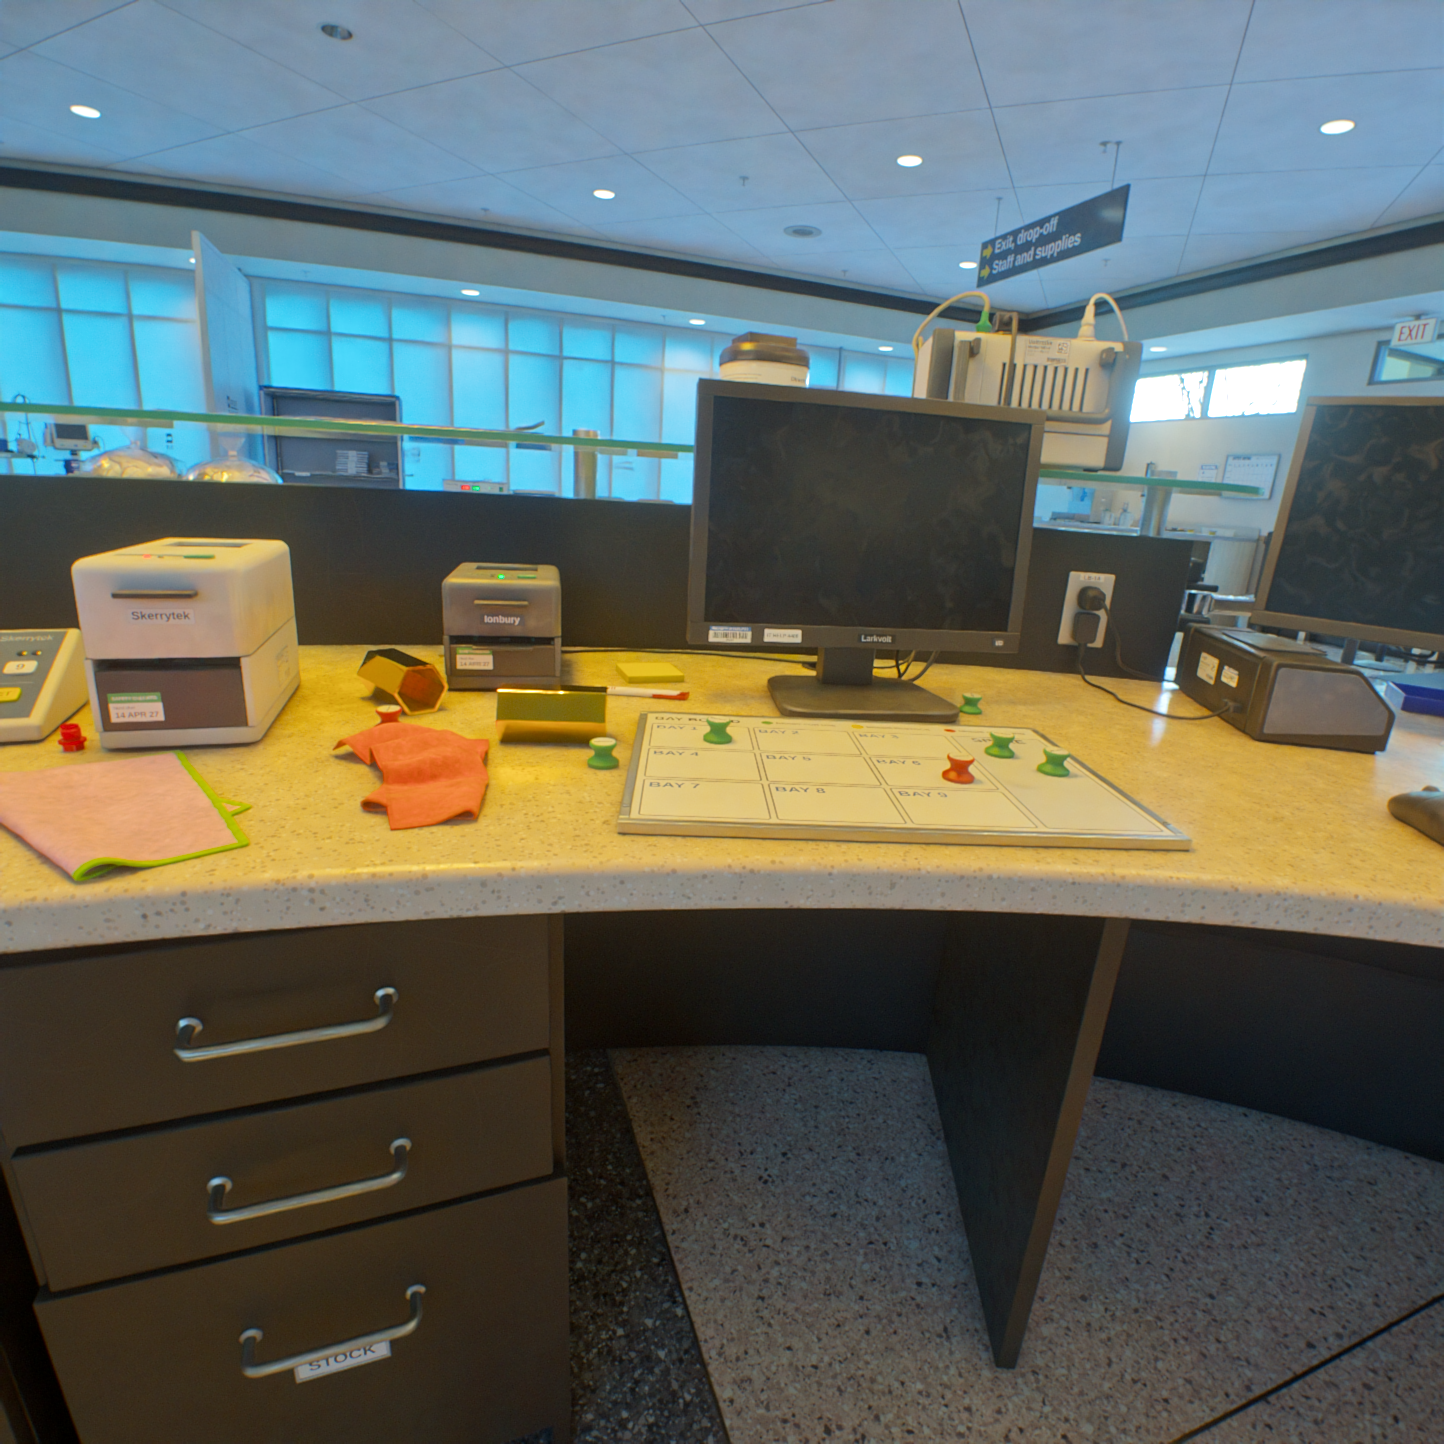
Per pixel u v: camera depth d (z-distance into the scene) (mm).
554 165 5819
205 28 4066
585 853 543
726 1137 1258
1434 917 548
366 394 7517
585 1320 958
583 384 8706
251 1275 595
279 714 800
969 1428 861
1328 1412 884
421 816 573
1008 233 5817
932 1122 1313
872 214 6454
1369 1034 1269
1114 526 8885
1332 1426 868
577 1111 1291
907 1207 1147
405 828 561
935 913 1393
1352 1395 903
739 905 554
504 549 1152
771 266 8169
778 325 8461
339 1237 615
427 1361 685
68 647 754
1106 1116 1344
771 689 977
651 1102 1321
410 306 7919
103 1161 527
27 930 445
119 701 654
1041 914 925
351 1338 611
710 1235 1085
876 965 1428
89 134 5470
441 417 8317
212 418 914
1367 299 5867
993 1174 1011
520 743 759
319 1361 641
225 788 610
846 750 770
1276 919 564
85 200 6188
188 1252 570
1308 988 1289
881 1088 1385
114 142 5612
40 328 6939
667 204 6526
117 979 498
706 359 9079
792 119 4870
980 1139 1082
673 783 656
